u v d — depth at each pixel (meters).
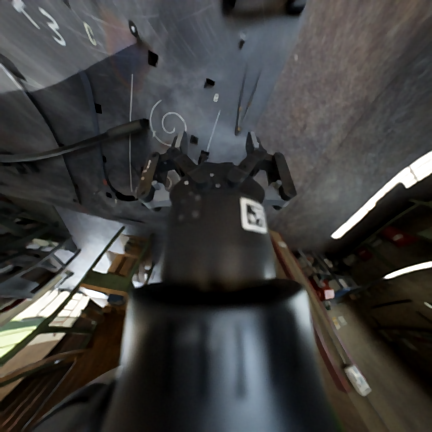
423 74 0.777
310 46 0.640
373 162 1.206
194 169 0.092
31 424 0.822
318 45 0.640
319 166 1.231
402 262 1.827
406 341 1.600
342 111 0.884
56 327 0.733
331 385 0.599
